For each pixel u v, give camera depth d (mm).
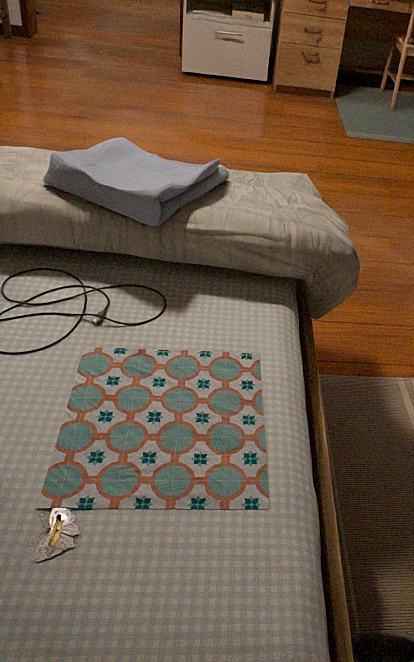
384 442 1648
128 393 1003
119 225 1240
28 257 1282
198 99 3714
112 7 5368
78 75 3768
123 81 3793
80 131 3077
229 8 4165
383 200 2909
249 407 1020
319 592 798
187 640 707
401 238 2623
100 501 837
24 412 946
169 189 1228
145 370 1055
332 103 4014
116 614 718
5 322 1108
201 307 1224
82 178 1231
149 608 729
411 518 1463
